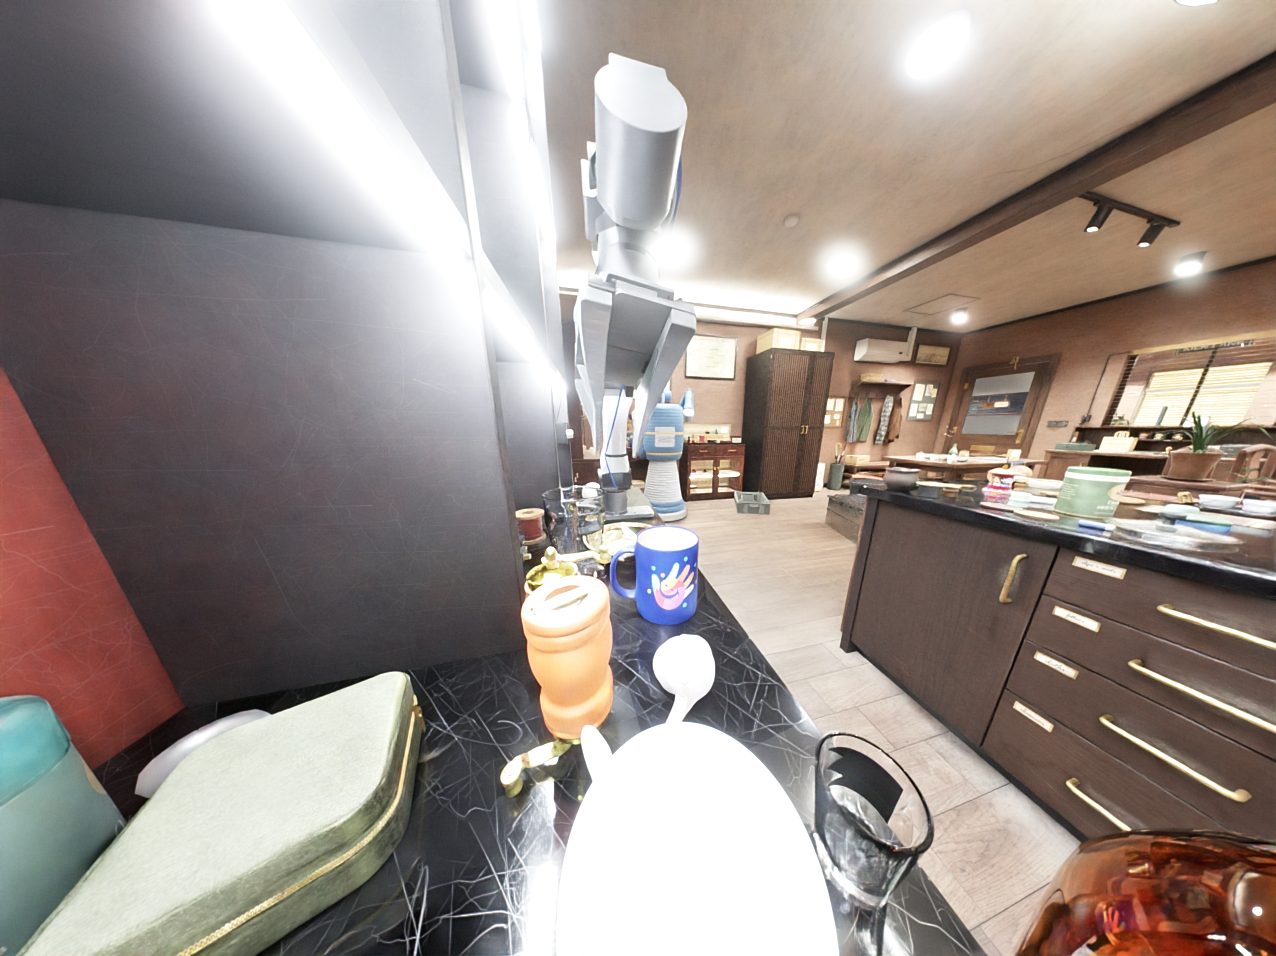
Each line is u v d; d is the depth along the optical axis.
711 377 3.986
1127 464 3.430
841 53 1.229
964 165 1.752
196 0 0.081
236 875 0.117
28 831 0.116
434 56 0.179
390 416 0.219
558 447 0.952
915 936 0.130
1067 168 1.745
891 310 3.931
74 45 0.091
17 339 0.166
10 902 0.112
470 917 0.134
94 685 0.192
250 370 0.193
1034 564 0.737
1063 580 0.693
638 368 0.255
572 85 1.349
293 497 0.216
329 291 0.193
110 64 0.096
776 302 3.695
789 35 1.174
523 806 0.173
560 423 0.897
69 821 0.126
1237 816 0.514
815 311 3.754
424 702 0.238
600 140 0.172
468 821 0.167
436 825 0.165
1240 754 0.508
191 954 0.113
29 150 0.126
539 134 0.749
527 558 0.467
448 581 0.259
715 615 0.350
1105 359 3.552
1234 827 0.517
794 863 0.113
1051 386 3.979
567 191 1.960
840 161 1.729
